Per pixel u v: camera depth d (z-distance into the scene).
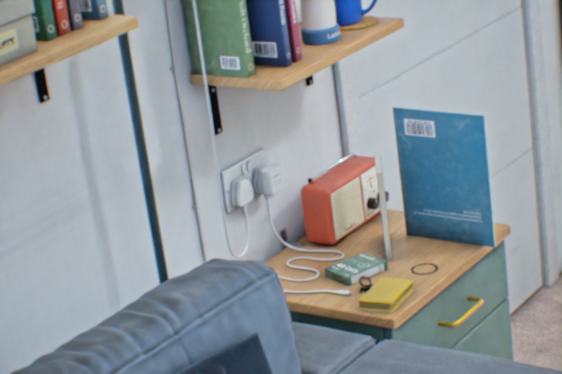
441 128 2.923
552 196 4.135
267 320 2.424
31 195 2.487
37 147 2.488
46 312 2.547
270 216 3.021
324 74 3.172
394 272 2.900
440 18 3.558
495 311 3.067
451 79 3.632
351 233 3.117
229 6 2.682
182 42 2.773
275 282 2.468
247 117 2.963
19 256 2.478
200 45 2.739
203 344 2.308
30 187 2.483
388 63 3.384
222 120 2.898
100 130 2.613
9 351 2.481
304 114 3.126
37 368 2.154
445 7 3.573
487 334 3.048
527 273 4.100
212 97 2.857
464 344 2.968
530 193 4.062
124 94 2.655
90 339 2.239
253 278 2.429
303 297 2.843
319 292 2.856
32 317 2.519
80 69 2.554
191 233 2.855
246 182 2.929
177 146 2.793
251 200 2.950
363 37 2.892
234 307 2.374
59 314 2.574
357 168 3.112
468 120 2.879
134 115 2.571
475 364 2.537
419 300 2.774
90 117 2.588
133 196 2.704
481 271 2.995
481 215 2.942
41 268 2.525
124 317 2.312
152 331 2.255
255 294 2.416
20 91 2.441
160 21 2.715
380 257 2.978
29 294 2.508
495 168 3.874
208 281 2.402
